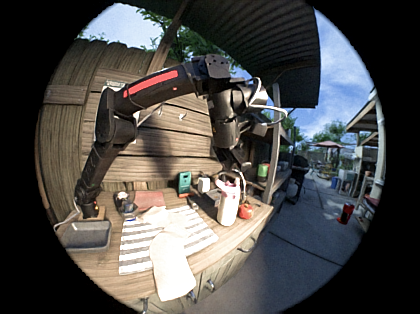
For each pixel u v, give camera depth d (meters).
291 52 0.530
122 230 0.177
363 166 1.020
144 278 0.081
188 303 0.147
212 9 0.324
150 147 0.426
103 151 0.135
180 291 0.077
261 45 0.600
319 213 1.058
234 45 0.701
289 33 0.352
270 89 1.363
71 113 0.202
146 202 0.355
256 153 1.330
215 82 0.151
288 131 0.945
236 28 0.485
